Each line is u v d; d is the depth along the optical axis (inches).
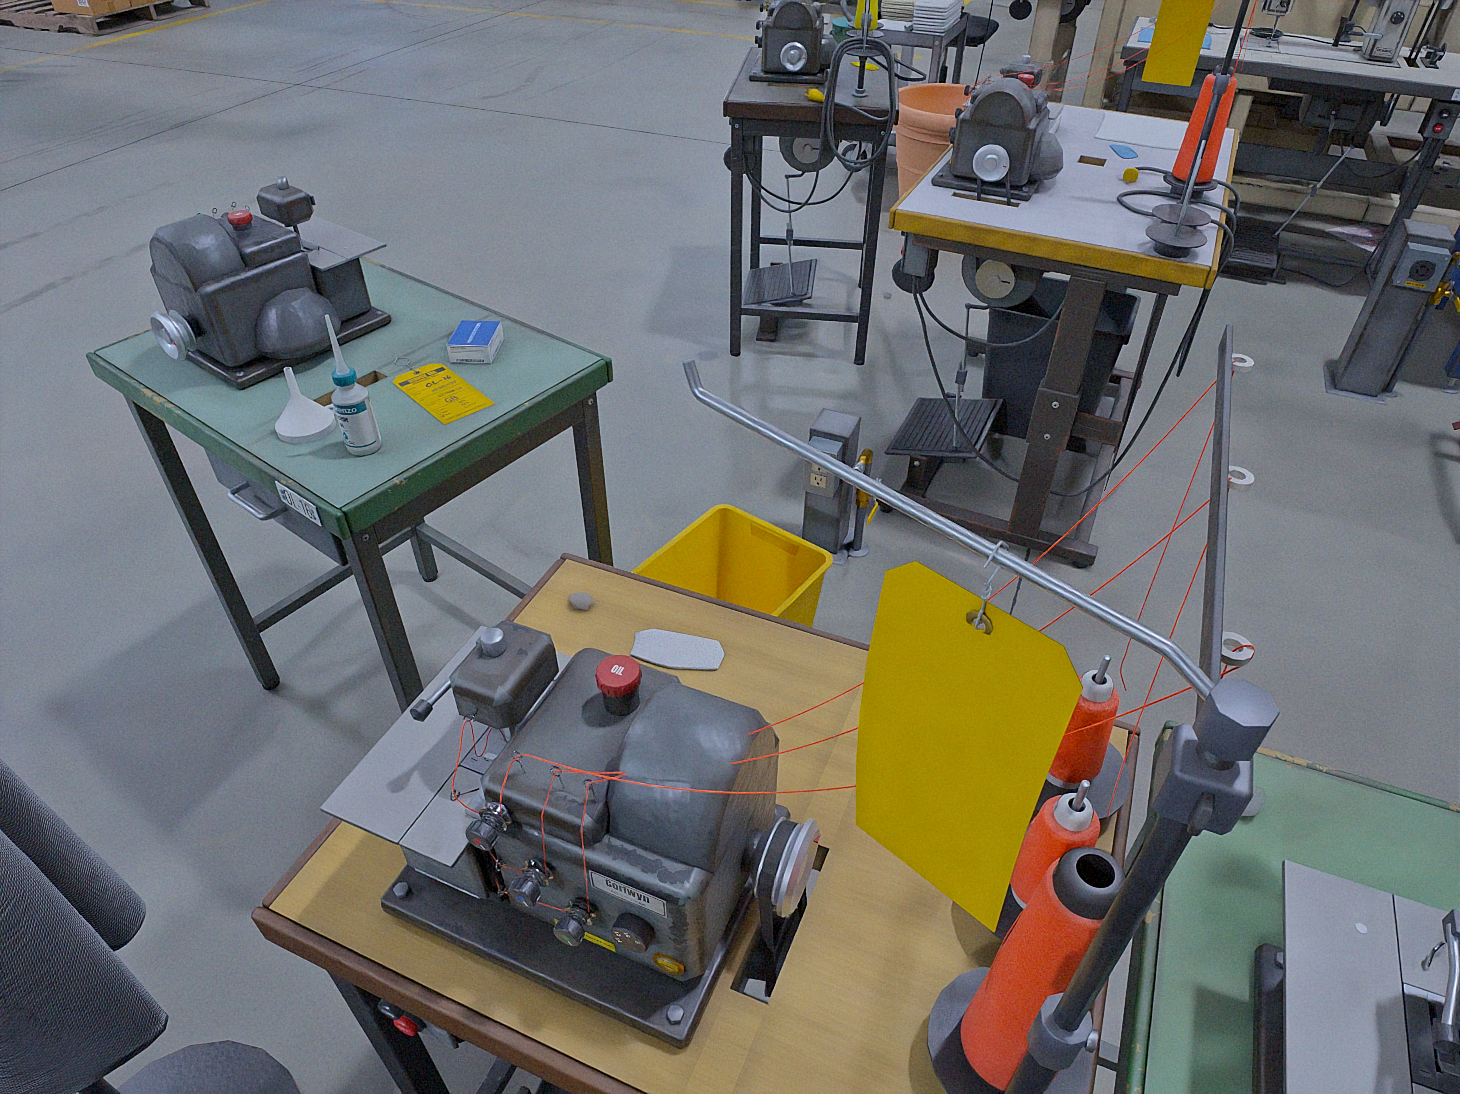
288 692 74.05
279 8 274.15
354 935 28.12
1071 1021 16.87
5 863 31.36
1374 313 104.69
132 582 83.55
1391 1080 20.73
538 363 54.42
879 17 161.40
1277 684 75.77
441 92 204.56
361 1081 52.32
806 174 166.00
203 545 64.32
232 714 72.28
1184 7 65.15
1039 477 82.52
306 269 52.68
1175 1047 25.86
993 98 71.73
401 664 52.12
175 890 60.97
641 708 24.54
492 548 87.67
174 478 60.70
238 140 179.02
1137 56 117.98
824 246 127.63
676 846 23.51
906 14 157.61
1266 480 97.30
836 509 83.76
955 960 27.77
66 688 73.99
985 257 72.93
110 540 87.95
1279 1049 25.14
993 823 15.90
